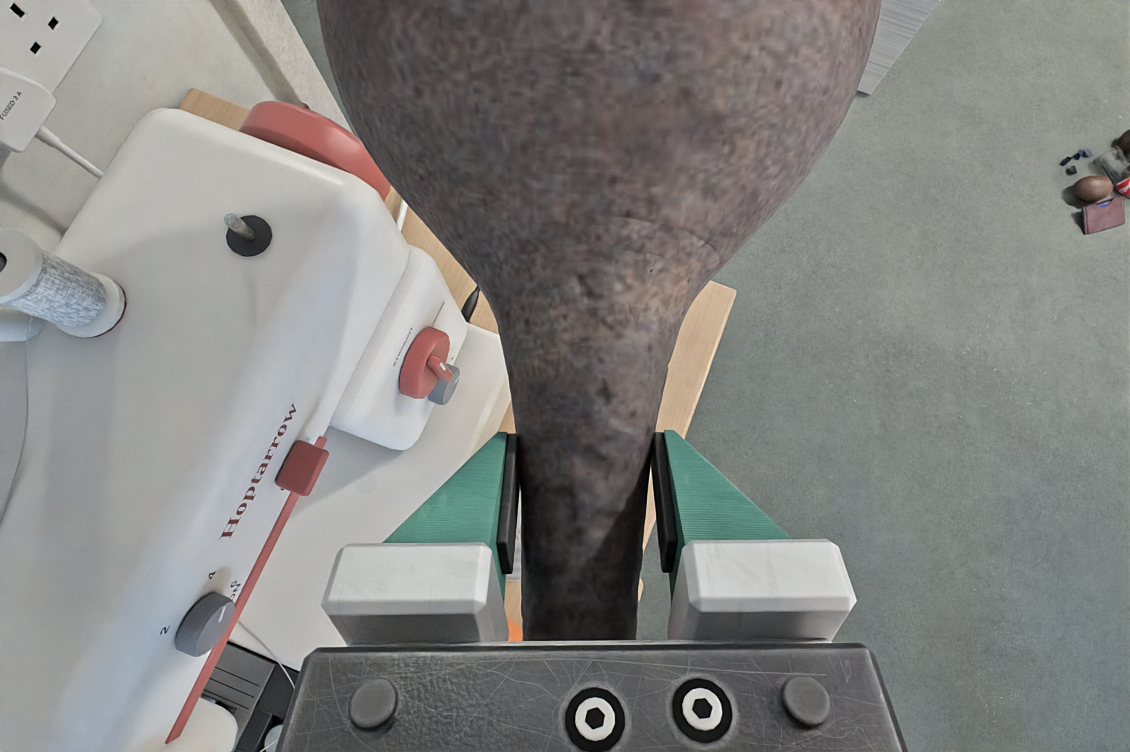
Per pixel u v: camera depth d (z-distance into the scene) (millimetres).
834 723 79
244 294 249
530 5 98
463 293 553
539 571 121
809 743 78
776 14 103
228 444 239
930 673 1180
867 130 1451
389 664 85
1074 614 1212
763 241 1379
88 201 259
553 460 122
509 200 117
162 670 242
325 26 126
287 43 697
